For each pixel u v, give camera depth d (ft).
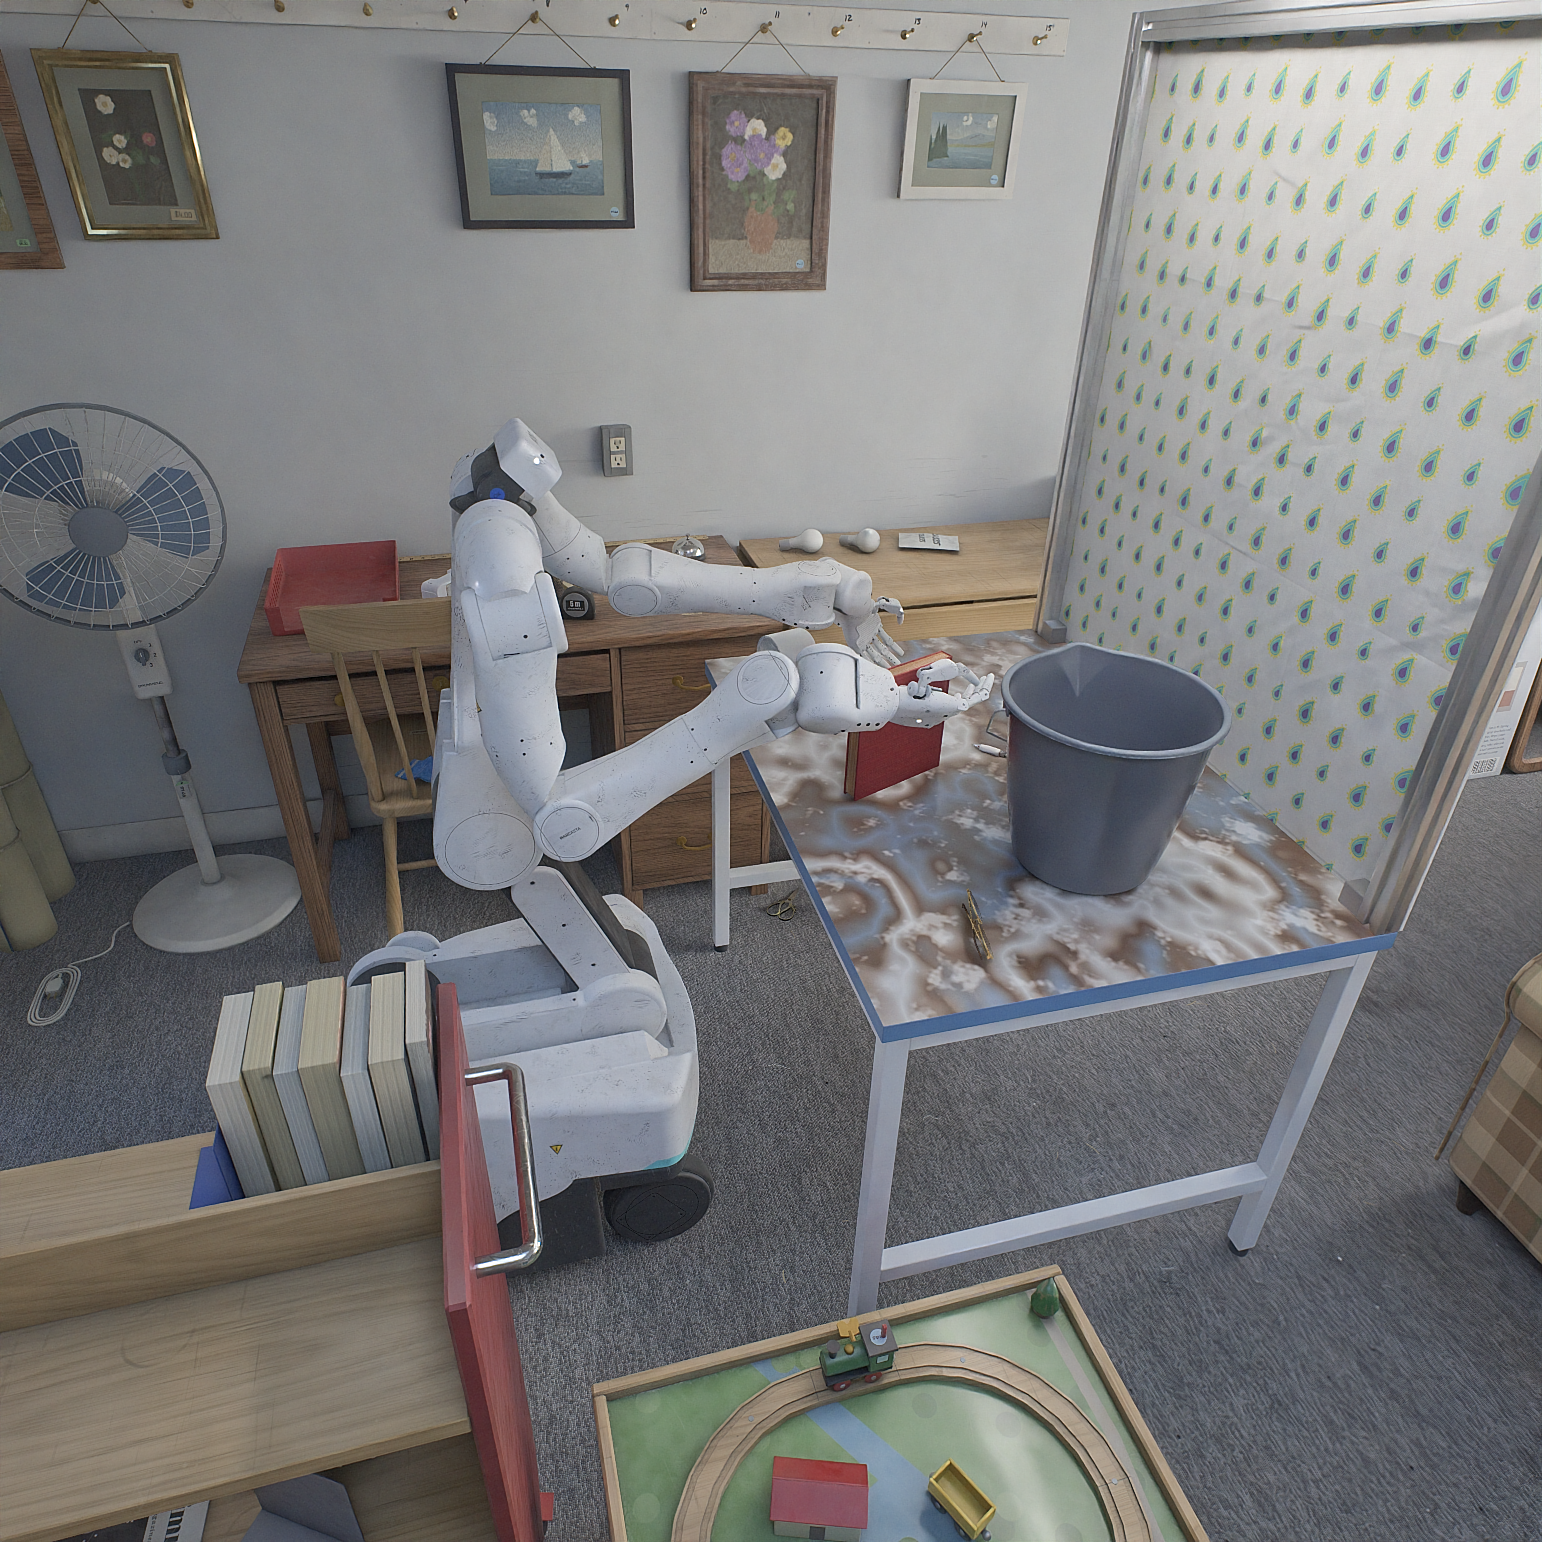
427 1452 3.700
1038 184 8.405
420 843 9.448
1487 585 4.164
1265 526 5.486
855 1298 5.450
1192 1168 6.752
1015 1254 6.217
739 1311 5.884
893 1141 4.829
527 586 3.998
